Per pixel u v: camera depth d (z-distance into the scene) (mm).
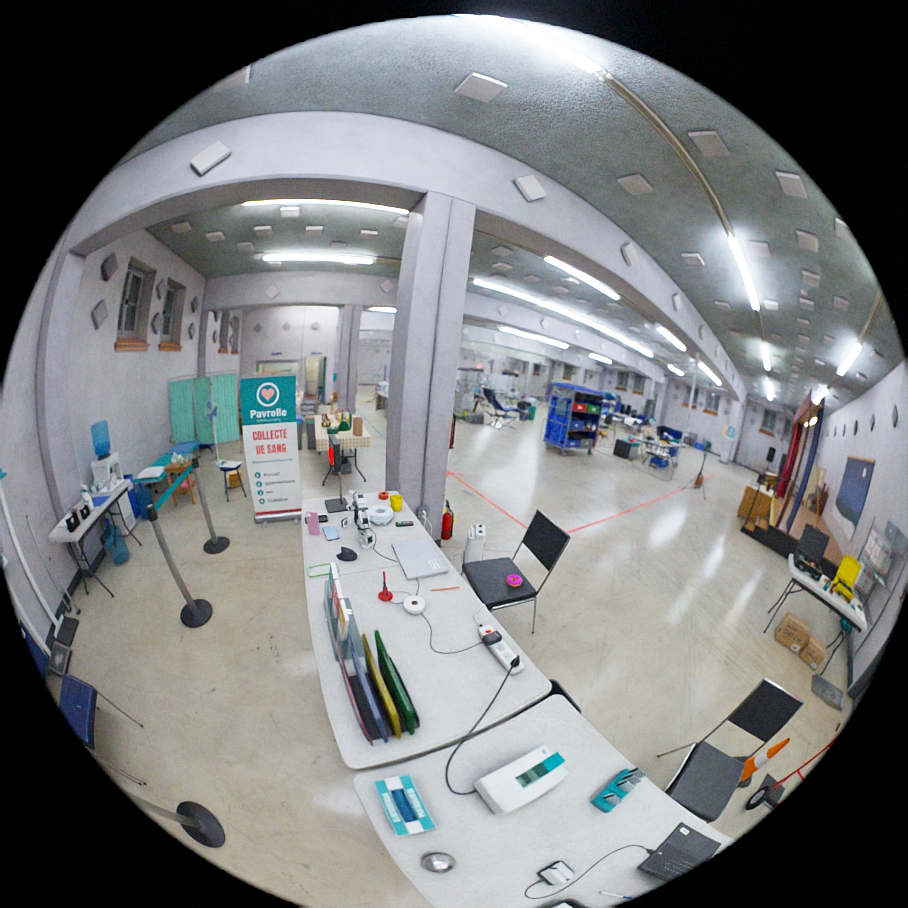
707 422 12662
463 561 2639
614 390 18601
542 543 1820
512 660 872
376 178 1279
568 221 2092
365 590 1214
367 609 1107
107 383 1498
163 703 623
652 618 1945
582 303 6230
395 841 251
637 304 3522
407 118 984
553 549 1717
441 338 2081
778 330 2550
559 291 5709
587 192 1862
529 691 796
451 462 5421
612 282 2997
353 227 3275
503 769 431
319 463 4665
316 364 14082
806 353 2378
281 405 2483
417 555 1489
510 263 4692
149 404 2727
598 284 4560
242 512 2852
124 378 1887
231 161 624
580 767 486
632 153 954
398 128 1050
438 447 2432
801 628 988
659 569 2632
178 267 2475
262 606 1715
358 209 2708
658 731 948
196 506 2723
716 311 3551
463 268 1914
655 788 320
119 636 776
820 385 2984
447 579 1364
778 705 318
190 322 3760
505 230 2118
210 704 833
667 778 594
